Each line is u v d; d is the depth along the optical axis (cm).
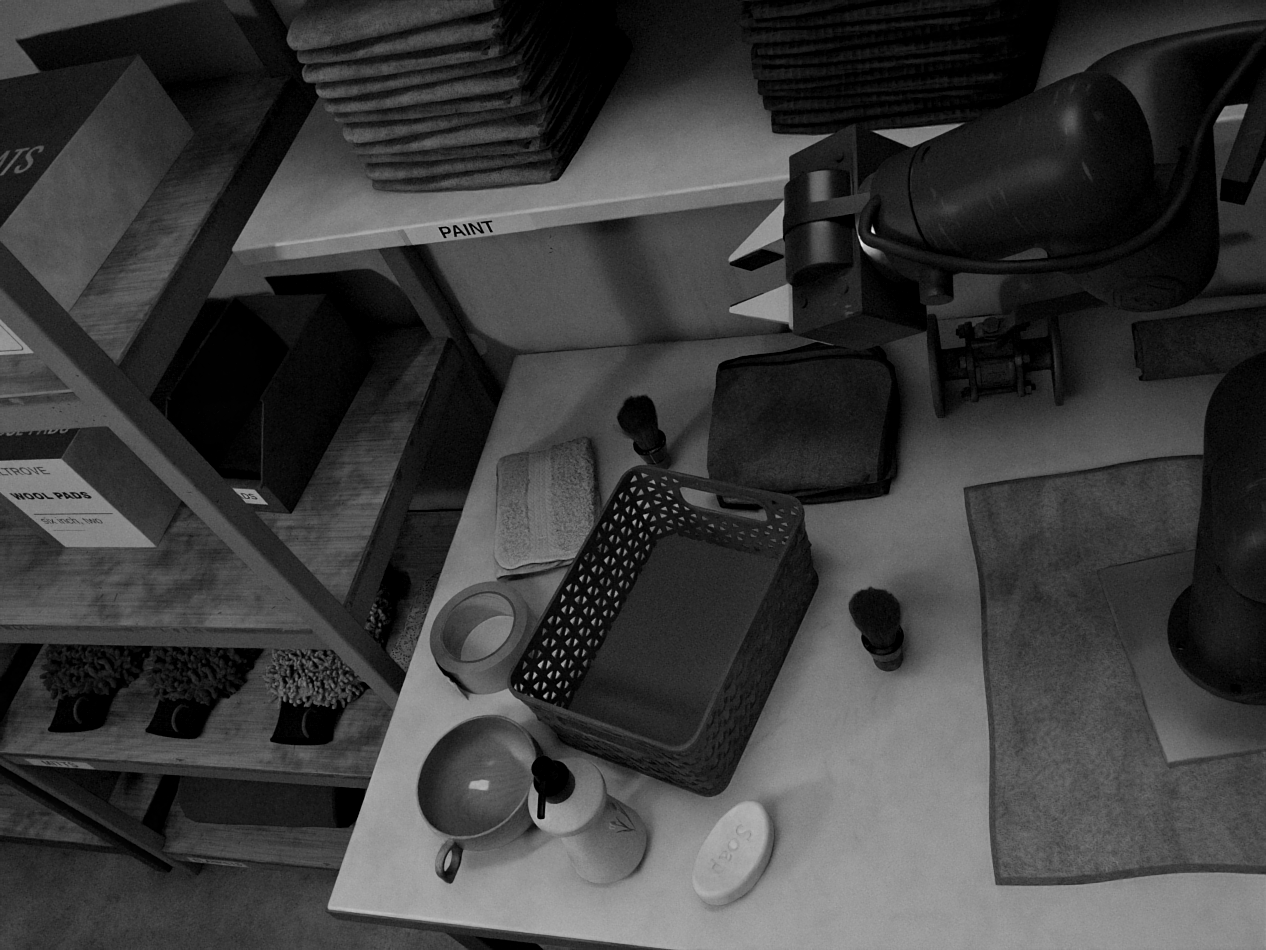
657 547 122.6
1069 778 94.9
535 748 105.0
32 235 98.0
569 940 100.4
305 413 135.2
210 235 105.1
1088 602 103.9
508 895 104.3
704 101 91.1
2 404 97.4
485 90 85.1
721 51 94.8
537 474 131.5
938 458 119.1
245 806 202.9
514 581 126.6
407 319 149.0
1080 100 54.5
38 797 197.7
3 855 240.5
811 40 78.4
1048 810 93.8
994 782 96.5
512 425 142.0
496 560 126.2
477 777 111.2
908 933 91.8
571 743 110.8
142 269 102.2
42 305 87.2
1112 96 55.5
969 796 96.9
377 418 139.7
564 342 146.8
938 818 96.6
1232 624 88.2
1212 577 86.3
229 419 144.0
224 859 209.6
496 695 118.1
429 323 143.9
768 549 116.1
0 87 114.3
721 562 118.8
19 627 137.4
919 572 111.6
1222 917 85.7
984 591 107.7
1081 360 121.2
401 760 116.8
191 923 216.5
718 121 88.8
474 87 85.2
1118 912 88.1
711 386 135.5
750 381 128.3
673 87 93.7
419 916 105.8
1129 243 57.3
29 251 97.8
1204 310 120.2
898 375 127.7
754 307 74.8
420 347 145.5
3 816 231.0
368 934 204.0
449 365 144.9
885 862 95.8
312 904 211.1
